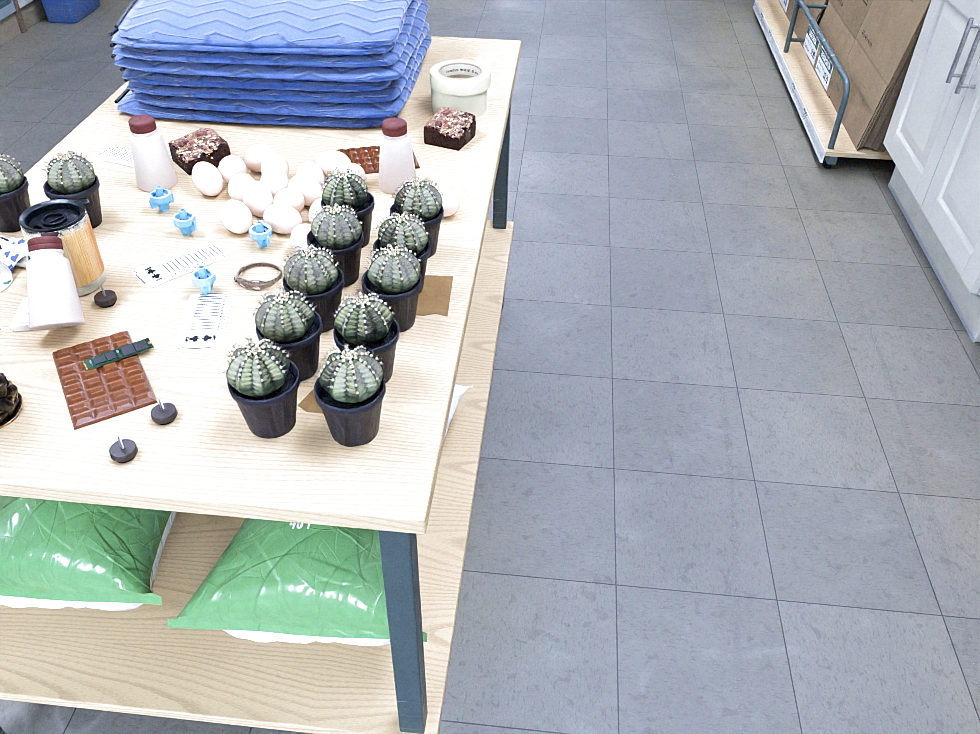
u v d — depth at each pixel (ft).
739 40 12.951
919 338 7.338
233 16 4.889
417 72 5.526
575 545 5.597
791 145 10.198
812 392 6.785
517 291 7.810
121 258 3.902
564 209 8.968
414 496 2.825
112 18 13.401
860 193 9.306
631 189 9.318
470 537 5.638
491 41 6.122
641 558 5.523
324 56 4.769
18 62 11.949
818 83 11.024
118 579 3.752
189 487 2.844
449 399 3.204
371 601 3.623
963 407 6.669
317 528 3.752
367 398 2.879
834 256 8.324
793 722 4.686
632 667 4.929
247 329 3.506
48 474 2.882
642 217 8.859
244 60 4.747
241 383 2.835
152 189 4.365
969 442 6.372
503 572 5.427
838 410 6.627
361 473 2.901
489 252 6.745
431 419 3.108
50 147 9.941
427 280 3.791
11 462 2.922
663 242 8.487
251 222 4.040
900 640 5.083
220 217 4.037
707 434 6.407
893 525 5.756
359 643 3.839
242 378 2.830
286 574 3.647
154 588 4.306
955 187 7.402
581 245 8.428
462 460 5.010
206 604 3.696
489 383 5.543
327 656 4.026
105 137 4.859
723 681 4.868
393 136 4.215
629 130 10.468
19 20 12.726
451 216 4.224
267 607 3.636
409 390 3.228
